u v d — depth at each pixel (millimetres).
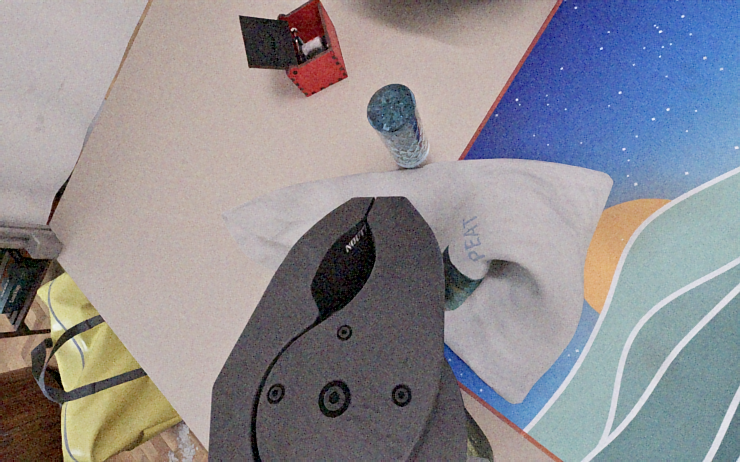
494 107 239
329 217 131
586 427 200
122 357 1122
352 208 136
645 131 203
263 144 320
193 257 341
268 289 98
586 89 217
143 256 370
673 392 186
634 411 192
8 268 1426
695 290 187
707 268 186
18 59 347
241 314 310
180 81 376
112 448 1034
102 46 400
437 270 92
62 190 1296
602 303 203
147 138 388
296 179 301
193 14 379
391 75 275
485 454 194
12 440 1227
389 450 60
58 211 444
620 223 203
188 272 341
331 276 115
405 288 89
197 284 335
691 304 187
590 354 202
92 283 401
